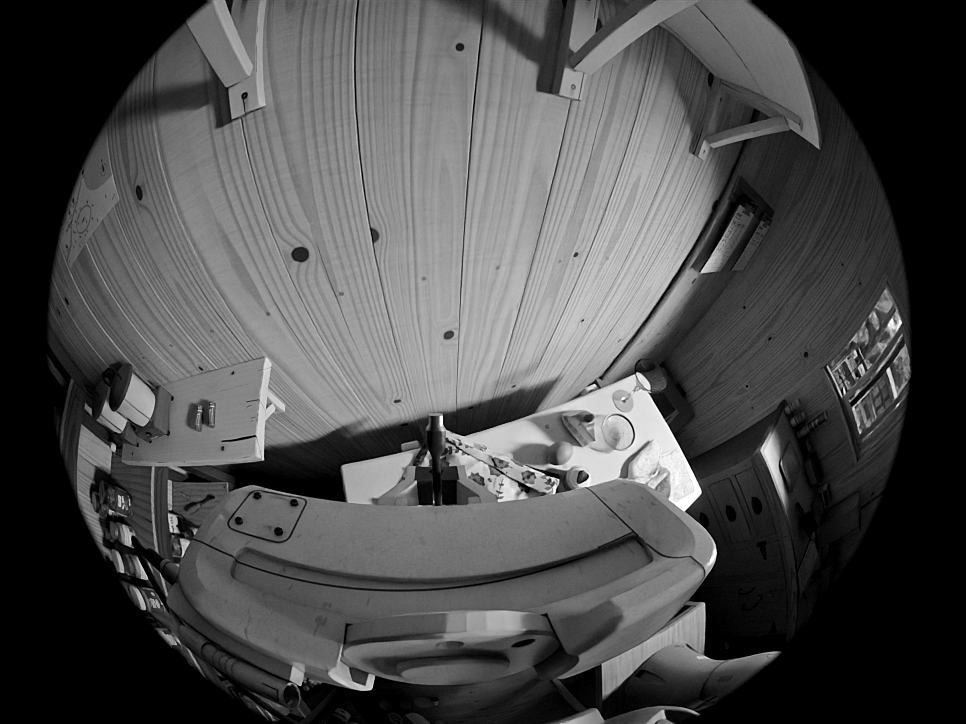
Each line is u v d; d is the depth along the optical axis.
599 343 0.852
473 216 0.348
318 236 0.285
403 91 0.188
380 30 0.119
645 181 0.371
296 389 0.498
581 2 0.102
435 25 0.130
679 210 0.454
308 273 0.318
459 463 0.541
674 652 0.168
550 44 0.167
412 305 0.442
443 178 0.289
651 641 0.236
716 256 0.610
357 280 0.362
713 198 0.446
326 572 0.050
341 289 0.362
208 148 0.125
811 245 0.428
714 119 0.241
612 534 0.071
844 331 0.308
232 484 0.639
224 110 0.105
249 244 0.243
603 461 0.592
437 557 0.065
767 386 0.795
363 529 0.072
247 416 0.315
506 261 0.436
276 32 0.067
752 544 0.448
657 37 0.135
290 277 0.311
